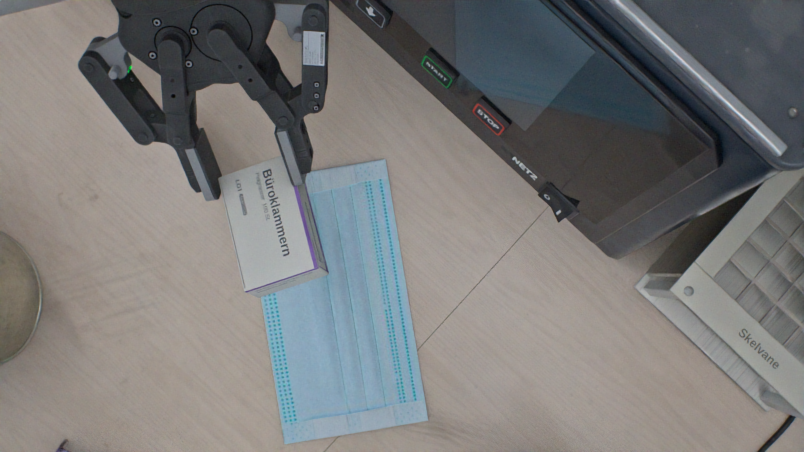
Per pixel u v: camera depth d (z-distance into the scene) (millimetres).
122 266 629
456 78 559
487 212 632
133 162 631
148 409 626
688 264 547
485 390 628
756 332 540
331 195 629
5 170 630
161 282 629
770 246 629
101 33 634
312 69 488
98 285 628
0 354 595
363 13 586
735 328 540
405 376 627
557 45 461
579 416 627
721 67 410
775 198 543
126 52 497
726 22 411
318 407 625
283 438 626
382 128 633
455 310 629
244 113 633
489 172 632
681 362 629
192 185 538
